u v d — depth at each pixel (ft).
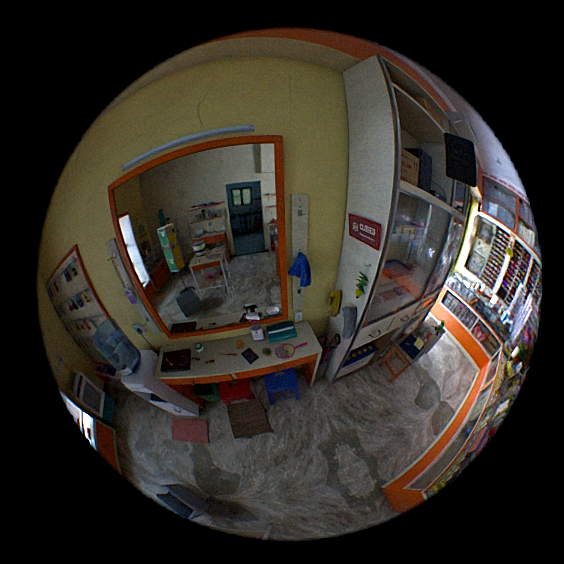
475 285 4.108
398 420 3.155
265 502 1.158
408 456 1.751
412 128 1.437
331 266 3.319
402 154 1.344
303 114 1.490
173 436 2.575
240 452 2.767
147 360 2.438
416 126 1.273
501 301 3.022
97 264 1.468
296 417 3.941
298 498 1.350
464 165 0.793
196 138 1.280
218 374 2.753
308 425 3.679
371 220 2.095
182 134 1.179
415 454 1.674
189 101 0.817
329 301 3.665
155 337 2.908
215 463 2.219
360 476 1.767
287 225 2.552
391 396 4.040
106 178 0.836
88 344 1.914
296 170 2.062
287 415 4.008
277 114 1.425
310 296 3.620
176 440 2.485
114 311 2.114
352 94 1.115
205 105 0.991
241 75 0.744
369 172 1.784
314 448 2.969
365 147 1.620
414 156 1.369
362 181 1.998
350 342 3.309
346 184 2.383
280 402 4.412
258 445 3.061
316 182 2.251
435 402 3.087
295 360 3.221
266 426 2.739
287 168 2.011
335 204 2.560
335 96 1.277
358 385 4.716
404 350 4.040
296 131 1.668
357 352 4.812
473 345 3.665
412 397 3.714
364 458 2.337
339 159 2.083
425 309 4.257
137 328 2.479
